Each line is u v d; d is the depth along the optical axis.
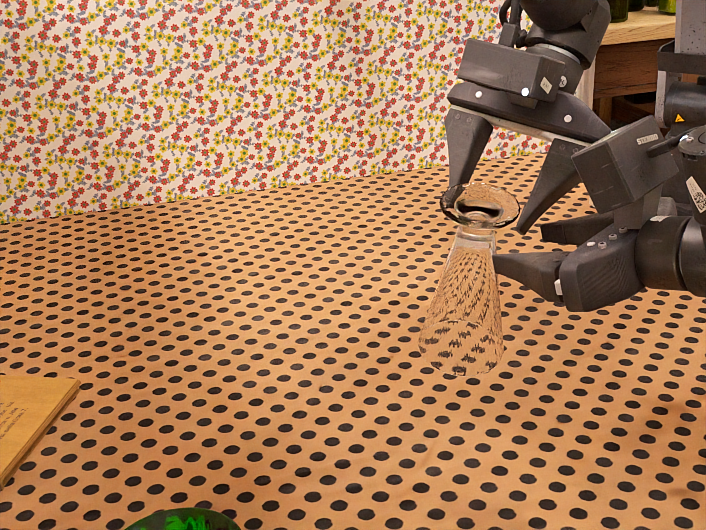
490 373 0.923
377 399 0.888
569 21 0.731
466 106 0.795
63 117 1.340
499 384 0.903
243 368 0.953
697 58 1.102
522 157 1.557
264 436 0.839
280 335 1.015
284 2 1.363
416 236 1.259
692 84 1.152
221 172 1.436
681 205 1.180
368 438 0.829
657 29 1.829
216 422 0.864
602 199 0.636
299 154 1.460
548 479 0.765
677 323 1.001
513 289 1.095
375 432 0.838
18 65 1.296
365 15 1.403
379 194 1.419
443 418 0.853
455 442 0.818
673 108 1.152
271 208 1.383
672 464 0.776
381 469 0.787
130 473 0.797
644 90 1.935
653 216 0.658
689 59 1.109
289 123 1.436
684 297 1.057
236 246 1.254
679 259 0.627
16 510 0.758
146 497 0.766
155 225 1.339
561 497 0.743
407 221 1.311
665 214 0.674
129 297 1.121
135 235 1.307
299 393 0.904
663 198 0.707
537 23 0.744
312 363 0.956
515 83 0.693
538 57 0.682
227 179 1.443
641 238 0.644
